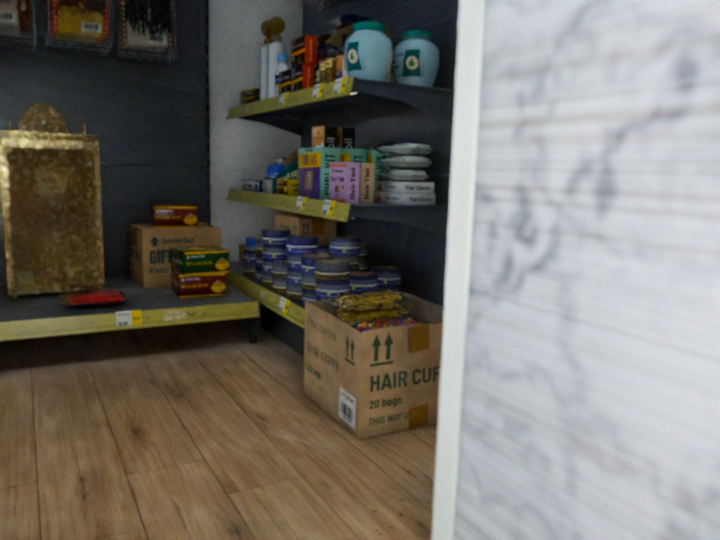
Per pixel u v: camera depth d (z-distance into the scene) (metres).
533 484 0.200
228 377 1.557
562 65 0.180
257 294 1.878
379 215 1.521
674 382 0.154
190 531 0.893
